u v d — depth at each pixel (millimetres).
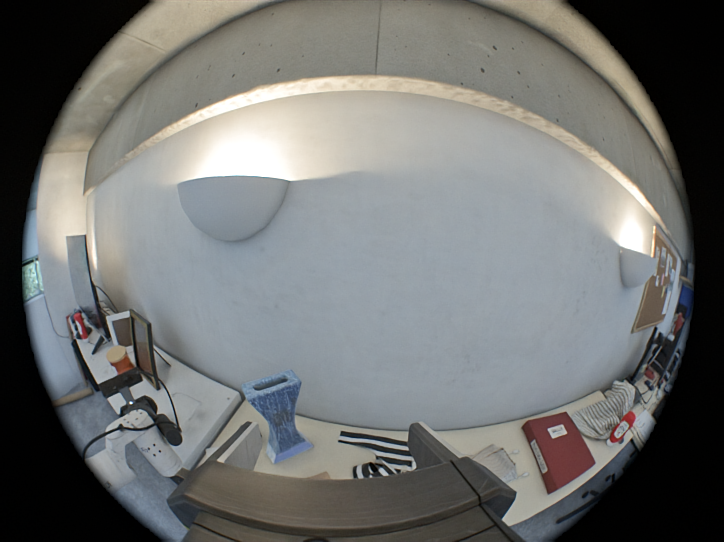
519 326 405
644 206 209
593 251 326
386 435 499
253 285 464
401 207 385
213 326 520
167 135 392
